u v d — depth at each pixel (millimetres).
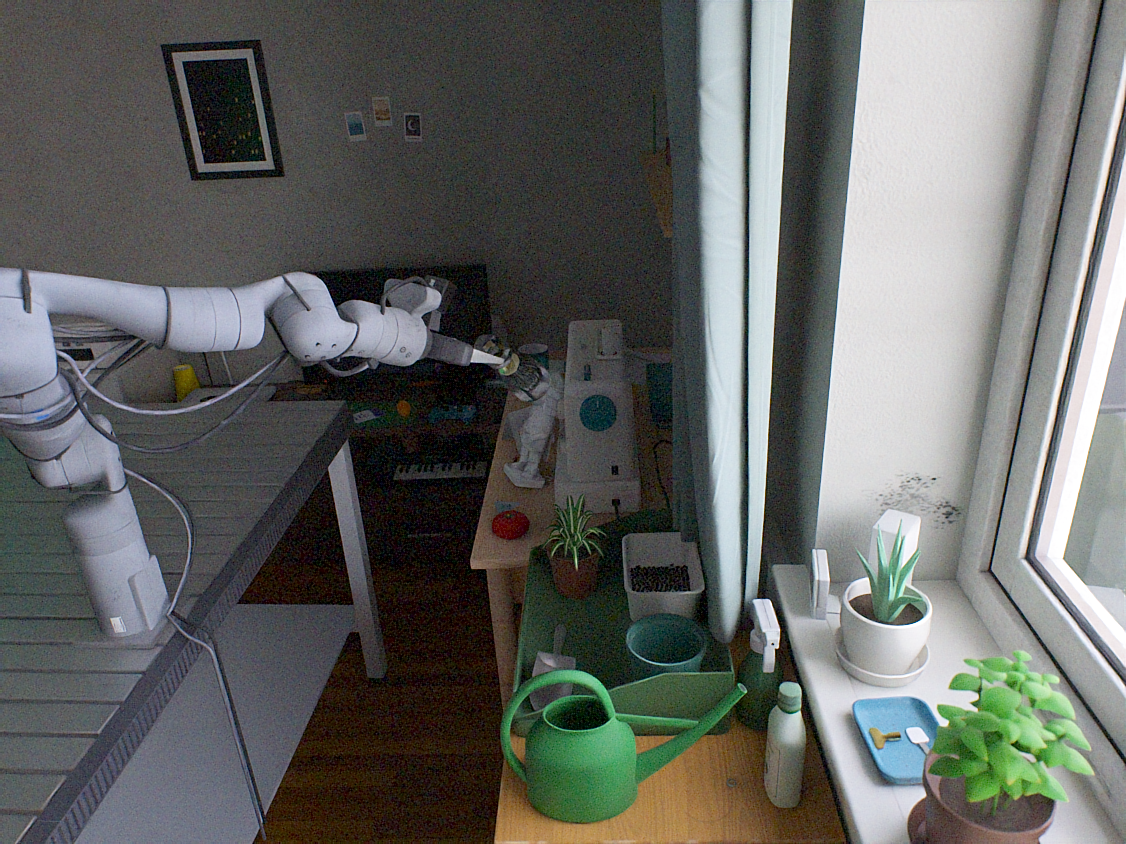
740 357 1014
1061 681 953
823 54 1079
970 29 914
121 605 1252
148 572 1277
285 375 3069
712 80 886
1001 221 1000
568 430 1638
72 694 1181
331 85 2645
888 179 983
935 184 984
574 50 2584
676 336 1240
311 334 980
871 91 943
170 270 2913
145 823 1711
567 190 2762
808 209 1180
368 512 2785
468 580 2804
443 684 2369
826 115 1073
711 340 982
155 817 1723
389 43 2590
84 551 1209
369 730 2227
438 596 2734
